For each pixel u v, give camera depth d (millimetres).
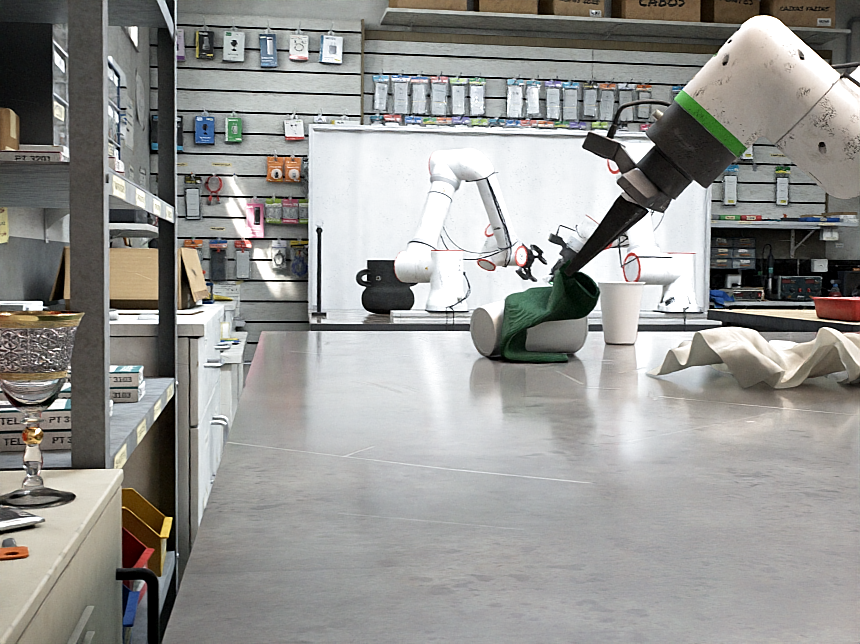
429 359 1279
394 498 515
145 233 3486
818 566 404
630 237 3823
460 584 377
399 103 5449
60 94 2146
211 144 5282
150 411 1583
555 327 1330
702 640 323
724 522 473
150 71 5220
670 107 1245
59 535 835
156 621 1076
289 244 5366
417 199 4888
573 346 1359
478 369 1162
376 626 332
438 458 623
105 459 1119
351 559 408
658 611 349
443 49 5495
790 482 563
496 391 959
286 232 5361
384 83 5446
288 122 5297
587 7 5353
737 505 507
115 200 1716
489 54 5533
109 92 2807
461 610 349
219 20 5257
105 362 1117
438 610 348
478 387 989
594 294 1307
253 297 5353
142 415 1497
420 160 4881
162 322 2016
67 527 861
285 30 5309
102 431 1117
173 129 2000
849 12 5842
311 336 1667
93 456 1116
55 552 786
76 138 1097
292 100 5331
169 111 1997
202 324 2040
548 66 5584
